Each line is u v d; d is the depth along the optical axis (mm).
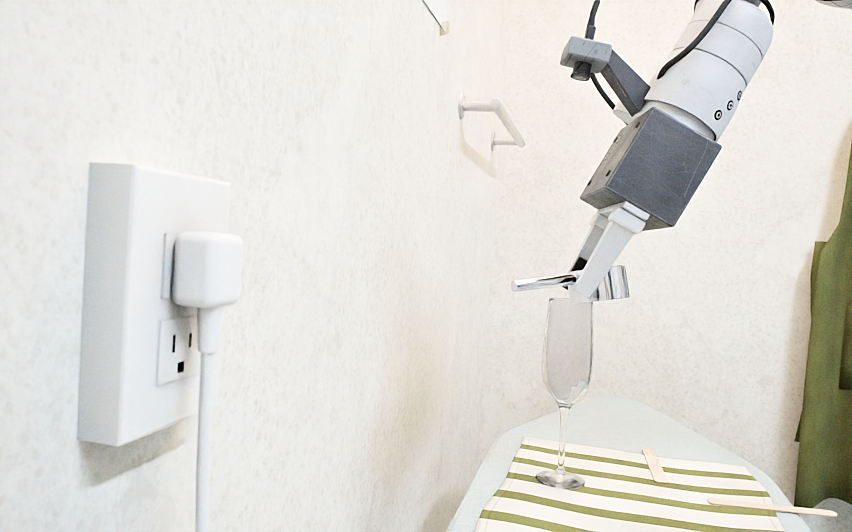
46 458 270
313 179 502
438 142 876
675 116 547
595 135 1358
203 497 314
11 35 239
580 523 681
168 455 352
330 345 559
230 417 410
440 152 891
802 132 1271
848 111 1252
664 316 1333
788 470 1285
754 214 1293
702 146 531
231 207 393
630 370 1349
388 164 676
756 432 1298
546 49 1378
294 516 515
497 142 1295
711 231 1311
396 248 724
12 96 241
